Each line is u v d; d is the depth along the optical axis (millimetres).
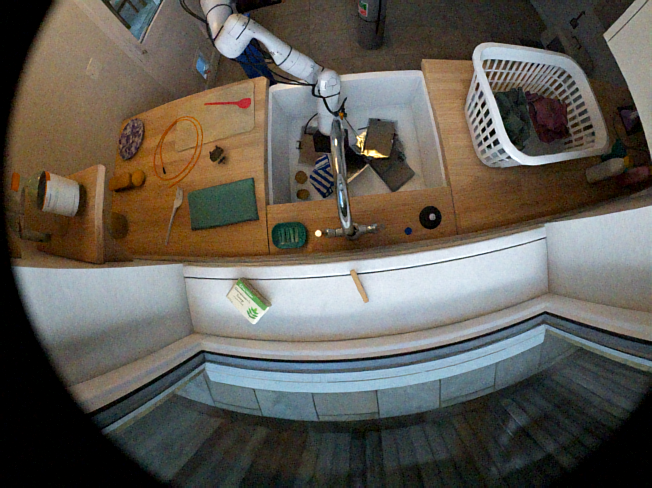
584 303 344
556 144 792
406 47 1908
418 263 519
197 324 487
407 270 516
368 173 1050
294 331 491
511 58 628
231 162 787
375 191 1036
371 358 422
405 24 1962
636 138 812
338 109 825
